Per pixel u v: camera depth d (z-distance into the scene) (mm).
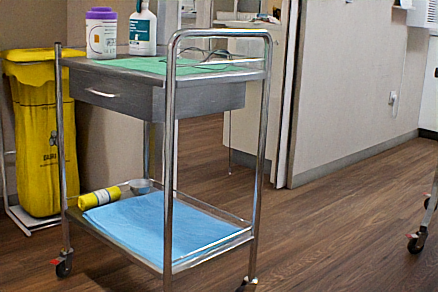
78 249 1937
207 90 1357
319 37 2611
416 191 2786
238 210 2417
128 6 1896
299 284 1773
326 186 2808
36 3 2114
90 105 2216
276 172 2714
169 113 1166
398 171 3142
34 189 2012
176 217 1652
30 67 1838
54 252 1897
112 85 1333
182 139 3639
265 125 1454
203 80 1223
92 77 1400
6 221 2131
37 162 1992
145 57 1615
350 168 3158
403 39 3454
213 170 2989
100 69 1345
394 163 3313
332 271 1872
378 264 1934
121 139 2078
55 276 1726
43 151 1999
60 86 1550
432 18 3423
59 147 1603
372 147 3433
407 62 3597
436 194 2184
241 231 1502
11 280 1671
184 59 1593
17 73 1838
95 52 1502
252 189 2708
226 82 1288
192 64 1191
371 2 2970
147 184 1870
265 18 2878
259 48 2754
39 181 2013
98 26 1478
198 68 1364
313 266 1906
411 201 2628
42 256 1858
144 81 1212
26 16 2094
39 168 2002
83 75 1435
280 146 2647
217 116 4458
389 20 3214
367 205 2550
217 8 4625
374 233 2218
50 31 2200
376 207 2527
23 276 1705
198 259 1392
